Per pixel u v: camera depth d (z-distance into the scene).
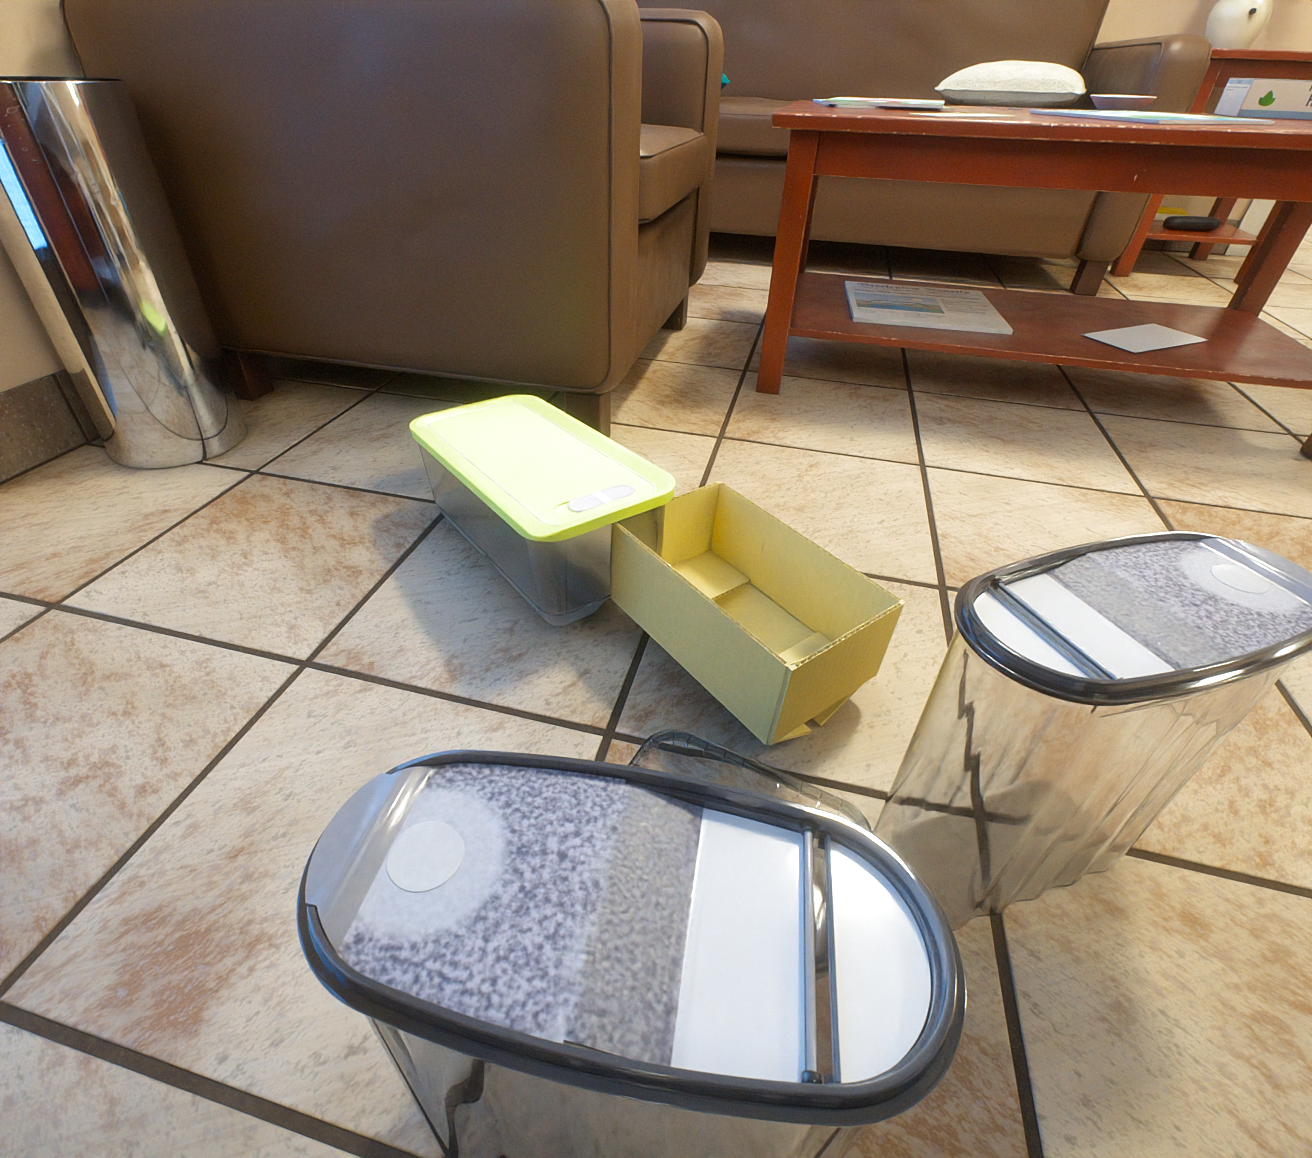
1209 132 0.917
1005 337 1.239
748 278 2.042
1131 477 1.082
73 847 0.538
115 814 0.562
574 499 0.700
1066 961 0.486
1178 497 1.032
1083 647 0.371
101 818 0.559
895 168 1.062
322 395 1.267
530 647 0.735
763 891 0.257
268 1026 0.442
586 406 1.067
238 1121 0.403
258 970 0.469
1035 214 1.882
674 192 1.101
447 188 0.892
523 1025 0.213
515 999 0.219
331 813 0.568
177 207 1.010
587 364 0.991
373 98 0.848
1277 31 2.126
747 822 0.280
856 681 0.636
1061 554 0.426
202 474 1.020
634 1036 0.215
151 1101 0.410
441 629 0.755
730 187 2.037
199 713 0.650
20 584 0.800
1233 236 2.094
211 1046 0.433
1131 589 0.404
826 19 2.205
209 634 0.739
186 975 0.465
